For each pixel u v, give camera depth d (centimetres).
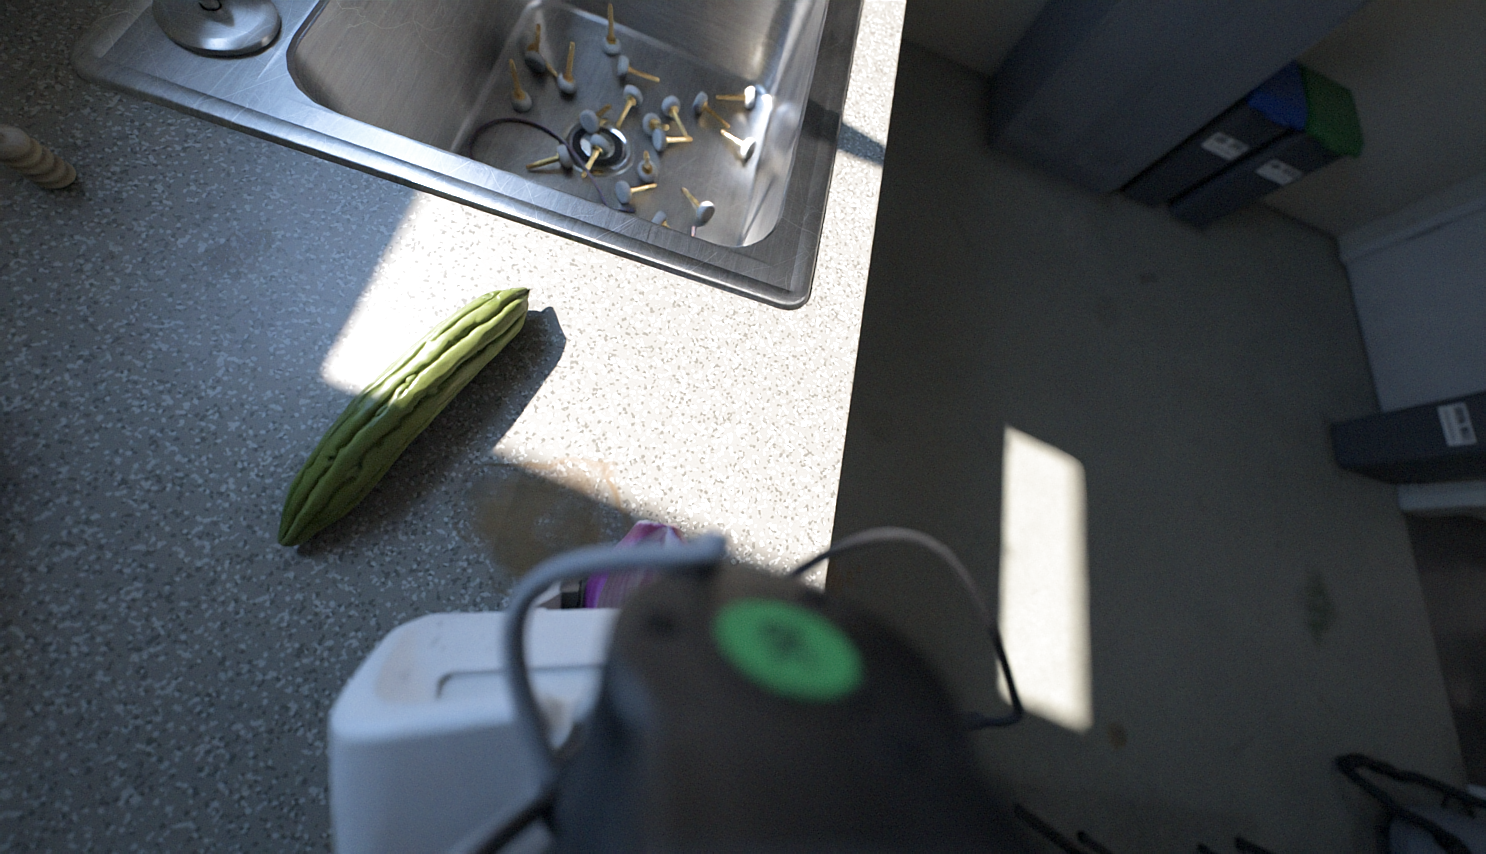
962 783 5.4
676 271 34.5
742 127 62.0
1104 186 192.2
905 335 152.2
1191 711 141.8
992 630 16.8
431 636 17.0
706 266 35.1
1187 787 134.9
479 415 28.8
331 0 33.8
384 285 29.4
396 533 26.2
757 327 35.2
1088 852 102.4
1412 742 160.2
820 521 32.5
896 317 153.2
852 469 135.0
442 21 45.0
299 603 24.3
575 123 55.7
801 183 39.6
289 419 26.3
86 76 28.2
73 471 23.5
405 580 25.7
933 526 136.7
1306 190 216.0
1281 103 157.3
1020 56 180.5
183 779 21.6
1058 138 176.9
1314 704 154.1
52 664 21.5
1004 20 179.3
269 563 24.4
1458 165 193.8
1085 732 131.6
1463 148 187.8
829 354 36.2
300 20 32.4
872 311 151.5
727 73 63.7
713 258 35.6
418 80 43.8
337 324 28.2
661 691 5.6
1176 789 133.9
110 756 21.2
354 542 25.6
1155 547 154.8
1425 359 195.9
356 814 12.2
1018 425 154.0
